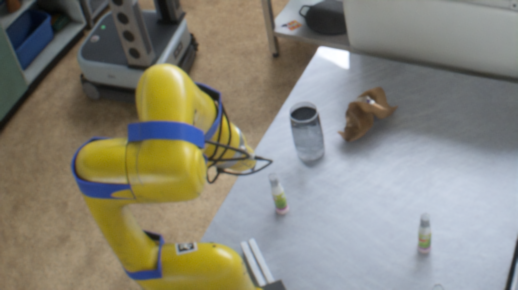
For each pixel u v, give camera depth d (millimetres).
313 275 970
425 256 1017
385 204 1121
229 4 3245
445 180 1176
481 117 1332
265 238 1033
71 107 2459
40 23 2736
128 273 608
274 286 906
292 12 2901
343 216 1092
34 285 1563
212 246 677
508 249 1029
